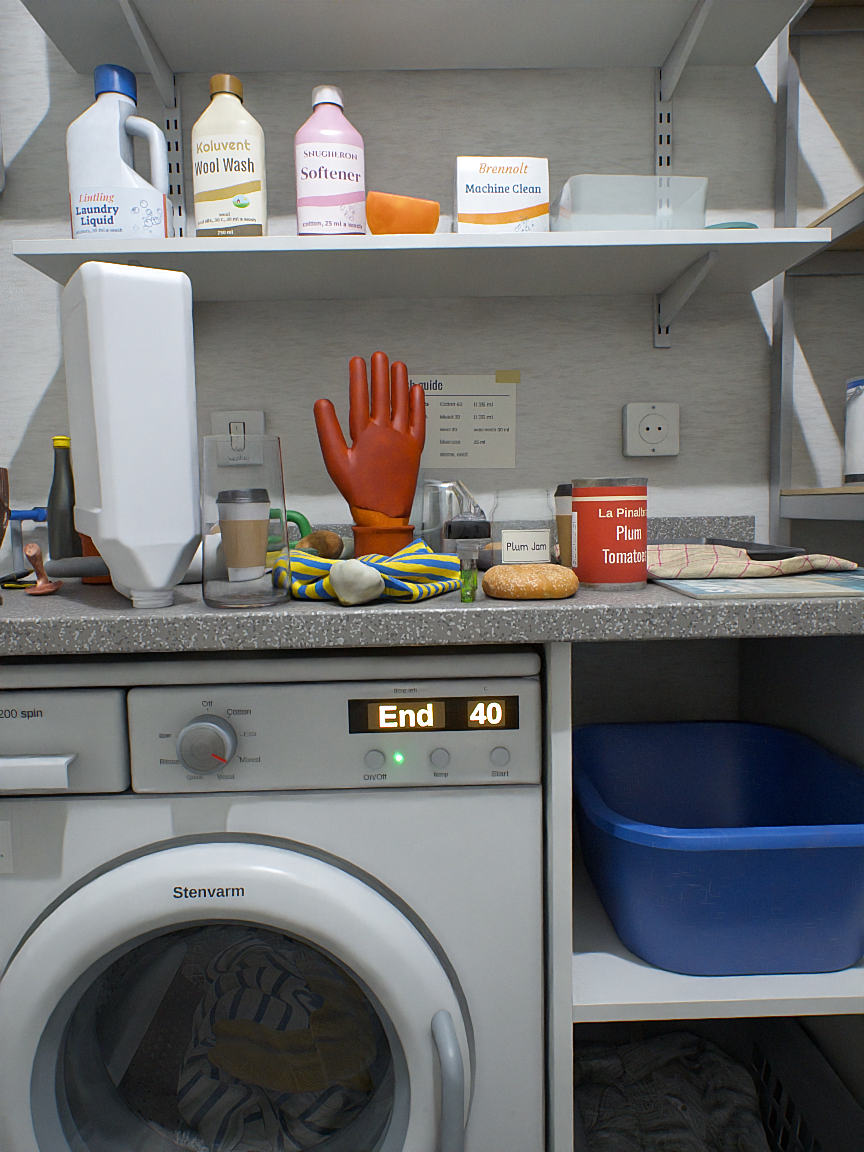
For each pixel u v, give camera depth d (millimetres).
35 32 1196
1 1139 702
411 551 908
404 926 713
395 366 1003
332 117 1079
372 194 1018
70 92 1205
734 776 1068
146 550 681
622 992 745
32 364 1240
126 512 669
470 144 1221
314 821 726
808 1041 1033
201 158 1052
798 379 1262
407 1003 696
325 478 1263
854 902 752
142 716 709
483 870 733
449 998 716
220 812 724
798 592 680
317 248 989
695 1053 1187
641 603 665
